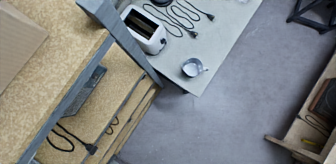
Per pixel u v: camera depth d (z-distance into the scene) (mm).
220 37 1111
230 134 1945
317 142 1652
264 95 1986
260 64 2016
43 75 279
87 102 672
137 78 682
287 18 2066
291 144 1648
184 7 1120
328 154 1157
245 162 1921
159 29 915
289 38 2045
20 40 246
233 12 1126
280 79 2003
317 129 1658
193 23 1117
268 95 1986
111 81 680
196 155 1922
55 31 285
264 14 2067
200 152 1925
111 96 675
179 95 1976
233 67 2009
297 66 2018
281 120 1963
